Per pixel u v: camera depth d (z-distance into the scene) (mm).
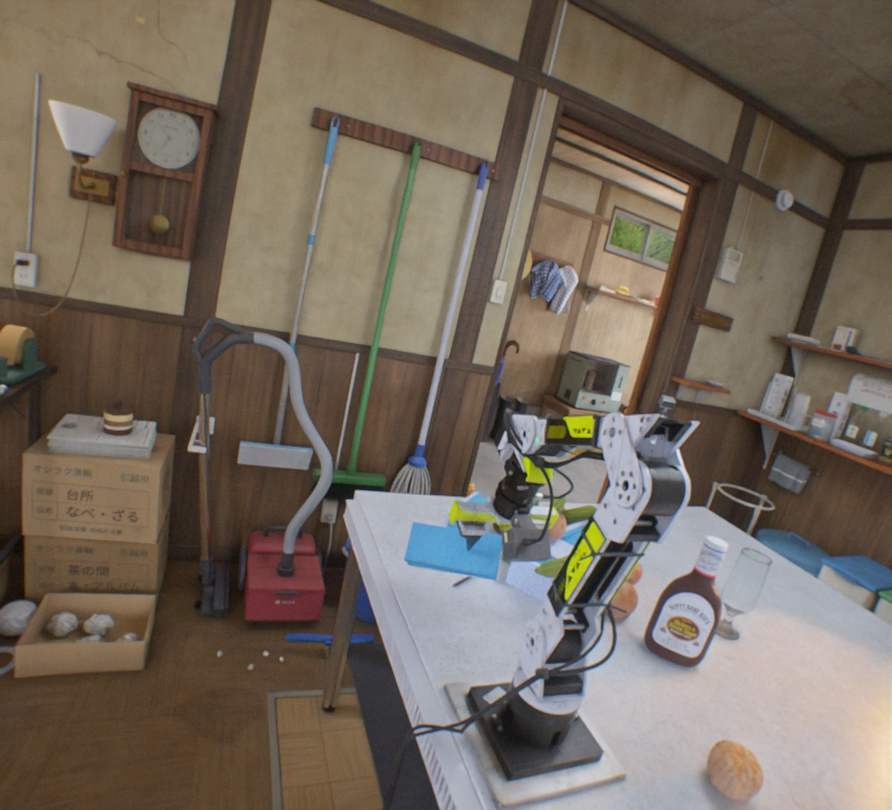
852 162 2503
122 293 1585
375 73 1658
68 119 1237
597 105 1956
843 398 2368
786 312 2689
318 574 1754
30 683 1233
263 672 1483
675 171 2304
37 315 1454
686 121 2126
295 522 1656
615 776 592
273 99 1576
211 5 1436
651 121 2067
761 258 2508
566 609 586
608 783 591
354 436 1953
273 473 1943
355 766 1248
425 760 620
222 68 1497
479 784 558
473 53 1738
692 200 2404
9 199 1401
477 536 823
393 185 1793
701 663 871
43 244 1463
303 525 2047
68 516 1426
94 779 1058
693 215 2405
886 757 732
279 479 1958
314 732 1321
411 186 1761
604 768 601
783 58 1841
